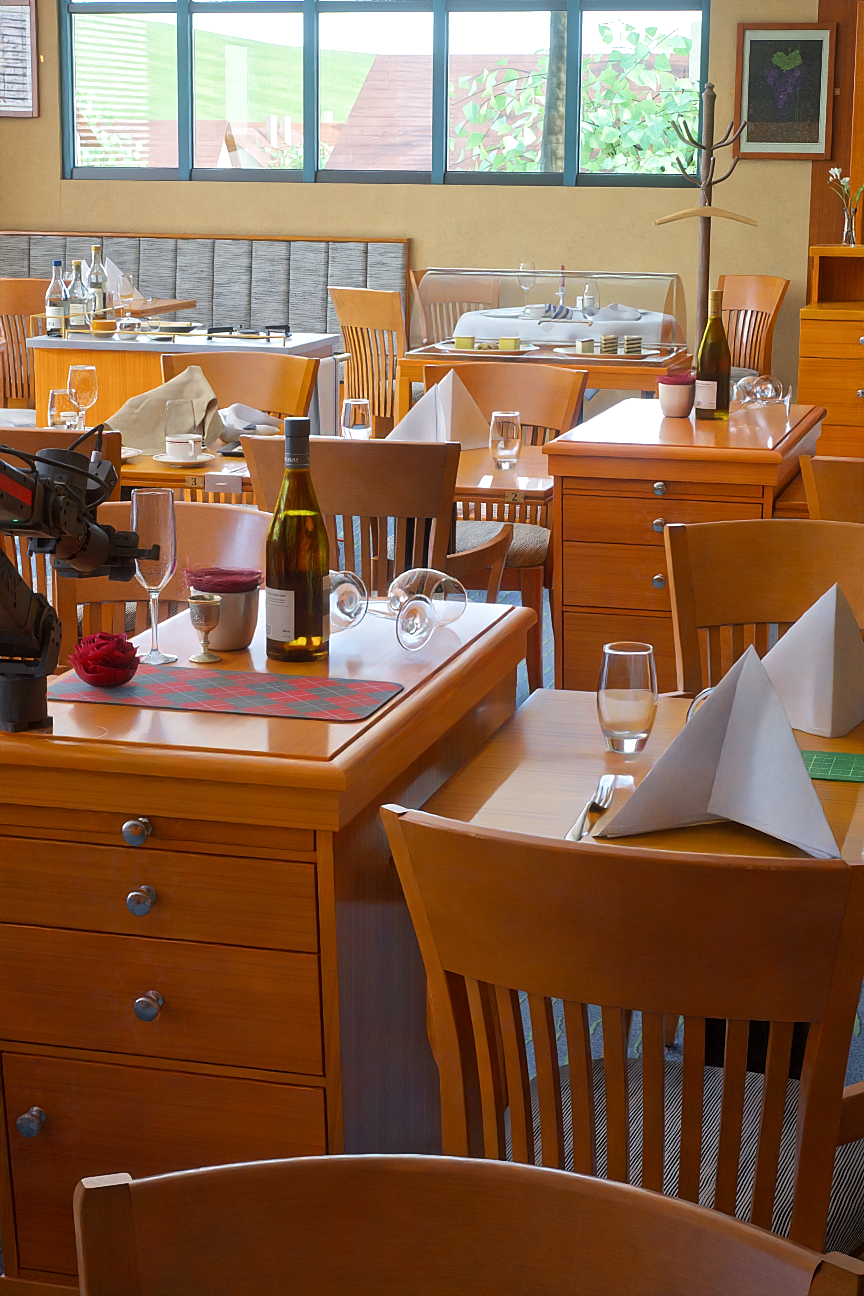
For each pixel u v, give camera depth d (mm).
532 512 6513
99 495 2787
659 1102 2175
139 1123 2725
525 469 5610
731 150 11155
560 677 5398
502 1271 1406
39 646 2622
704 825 2696
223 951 2623
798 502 5136
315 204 11732
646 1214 1379
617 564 5277
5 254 12123
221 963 2628
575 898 2093
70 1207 2788
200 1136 2709
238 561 3928
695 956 2091
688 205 11258
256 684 2850
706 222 9470
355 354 10010
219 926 2614
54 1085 2739
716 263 11277
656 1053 2154
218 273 11837
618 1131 2199
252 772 2527
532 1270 1401
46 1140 2767
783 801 2593
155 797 2575
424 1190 1421
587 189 11367
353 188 11666
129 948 2654
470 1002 2253
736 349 11113
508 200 11477
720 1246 1353
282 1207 1420
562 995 2160
